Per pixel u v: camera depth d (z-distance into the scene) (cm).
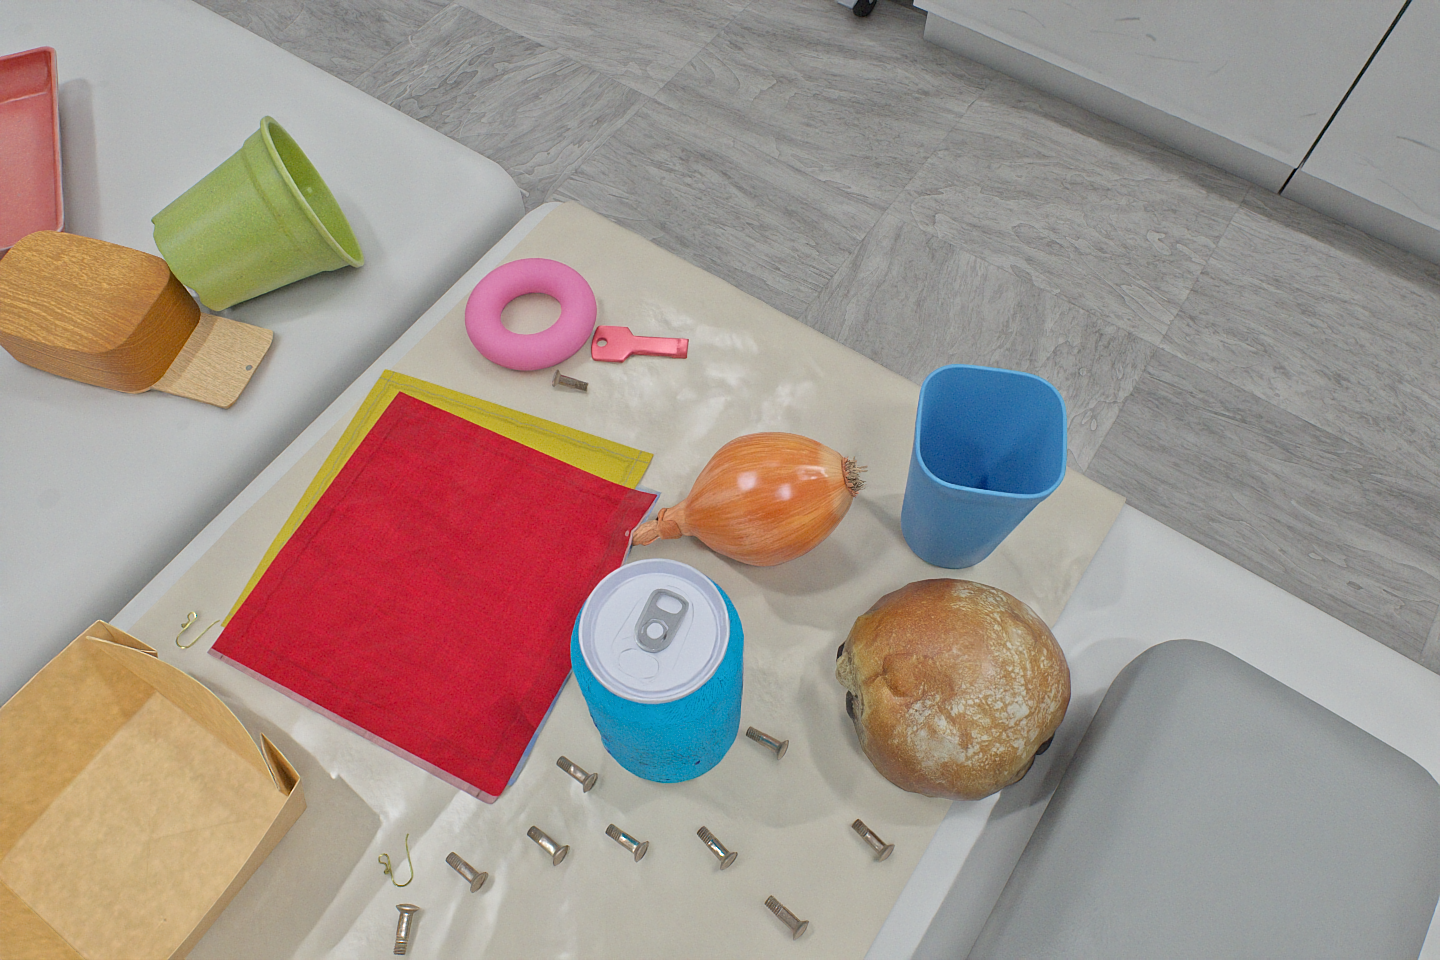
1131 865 36.6
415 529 51.5
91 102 67.7
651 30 163.7
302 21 165.7
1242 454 124.9
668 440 54.3
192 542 52.5
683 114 154.2
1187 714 39.5
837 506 46.5
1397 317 135.0
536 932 42.8
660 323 58.1
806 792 45.5
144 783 45.7
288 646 48.5
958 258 140.2
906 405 55.4
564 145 151.3
